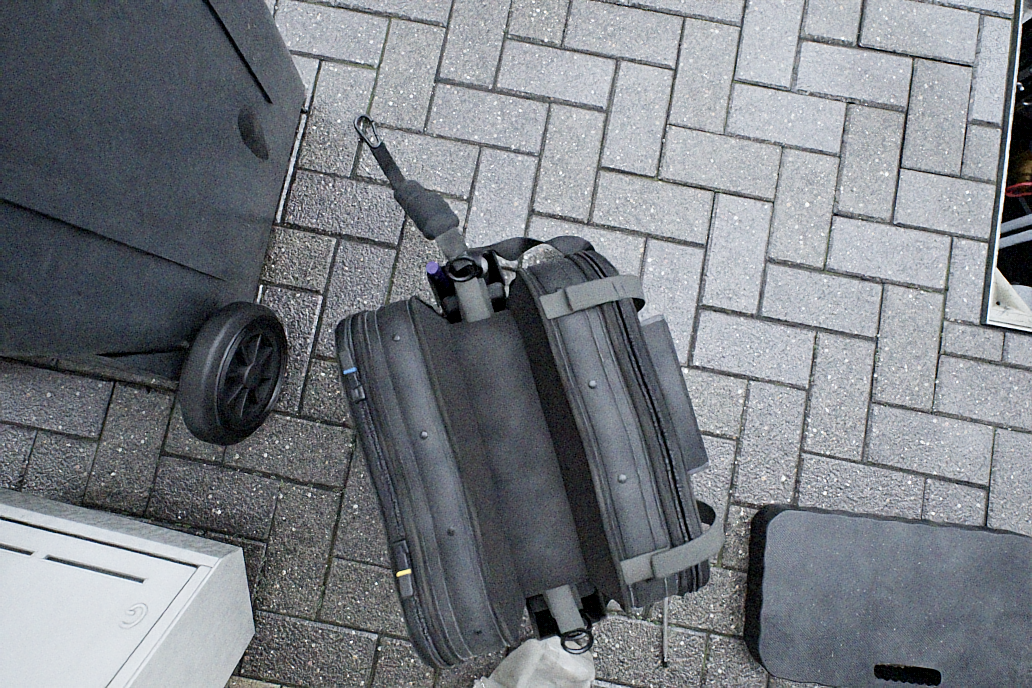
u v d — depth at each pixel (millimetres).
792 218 777
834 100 799
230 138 588
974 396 749
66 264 395
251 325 617
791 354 756
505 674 714
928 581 682
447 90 797
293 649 712
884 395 749
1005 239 1296
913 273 768
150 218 479
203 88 520
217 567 551
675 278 767
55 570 518
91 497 732
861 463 743
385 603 719
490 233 772
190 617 518
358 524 731
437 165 783
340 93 796
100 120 400
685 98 795
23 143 342
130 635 480
